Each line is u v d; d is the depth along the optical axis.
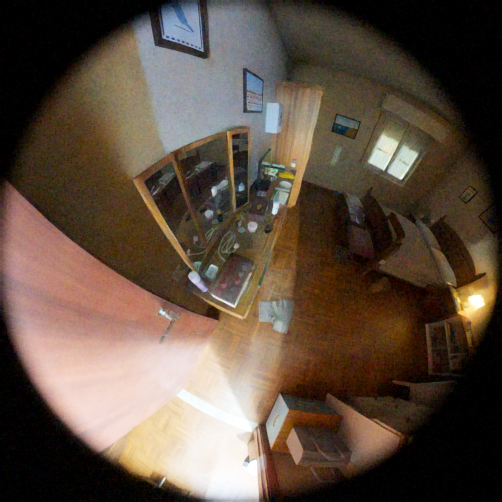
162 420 0.572
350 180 2.351
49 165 0.083
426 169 1.131
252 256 0.905
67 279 0.113
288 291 1.482
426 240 1.188
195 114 0.391
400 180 1.689
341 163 2.183
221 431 0.582
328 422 0.422
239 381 0.920
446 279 0.719
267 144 1.437
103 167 0.203
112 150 0.205
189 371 0.850
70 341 0.105
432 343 0.662
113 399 0.172
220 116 0.525
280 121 1.152
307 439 0.311
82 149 0.135
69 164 0.122
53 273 0.089
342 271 1.602
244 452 0.441
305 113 1.071
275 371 0.974
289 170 1.668
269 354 1.083
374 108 1.060
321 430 0.375
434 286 0.917
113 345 0.211
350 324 1.180
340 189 2.643
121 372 0.225
